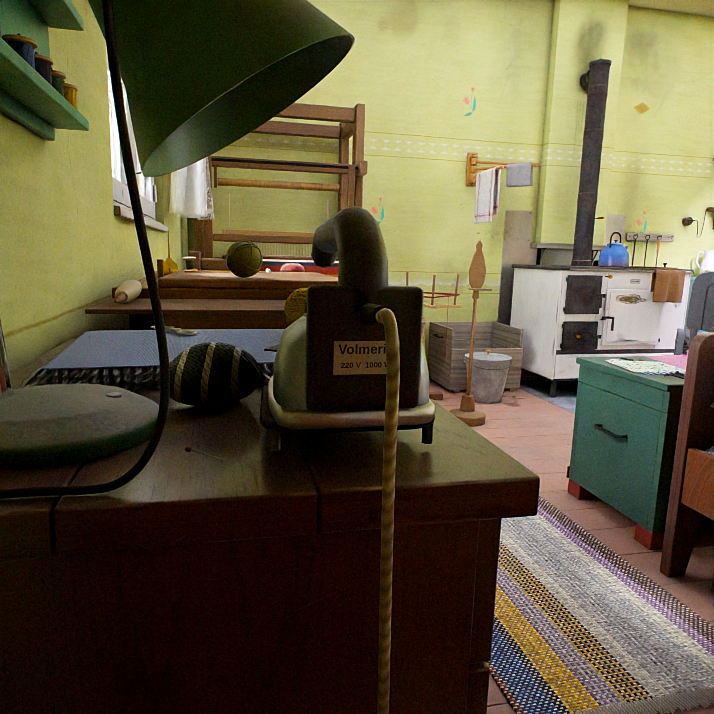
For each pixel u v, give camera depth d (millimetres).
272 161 2937
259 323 896
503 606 1366
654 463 1629
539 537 1703
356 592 336
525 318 3715
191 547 309
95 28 1060
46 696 306
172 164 429
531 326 3642
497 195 3428
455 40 3607
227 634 323
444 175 3746
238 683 330
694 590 1457
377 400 341
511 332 3684
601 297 3326
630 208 4087
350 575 333
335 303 325
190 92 313
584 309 3364
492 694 1091
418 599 346
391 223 3725
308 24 326
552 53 3723
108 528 289
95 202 1042
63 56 847
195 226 2962
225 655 325
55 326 792
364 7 3454
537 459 2390
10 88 570
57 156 811
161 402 301
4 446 328
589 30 3705
